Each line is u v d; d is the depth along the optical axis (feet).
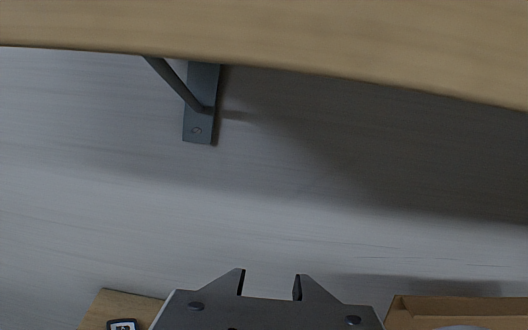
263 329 0.430
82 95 1.106
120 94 1.094
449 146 1.100
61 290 1.826
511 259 1.377
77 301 1.876
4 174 1.346
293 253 1.444
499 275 1.441
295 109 1.077
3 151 1.274
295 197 1.273
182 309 0.458
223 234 1.414
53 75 1.069
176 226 1.413
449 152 1.113
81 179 1.317
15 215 1.489
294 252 1.440
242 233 1.401
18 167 1.315
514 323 0.981
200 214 1.362
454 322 0.970
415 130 1.080
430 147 1.109
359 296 1.586
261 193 1.276
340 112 1.070
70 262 1.648
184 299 0.487
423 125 1.068
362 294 1.575
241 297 0.514
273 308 0.490
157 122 1.143
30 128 1.199
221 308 0.474
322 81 1.018
